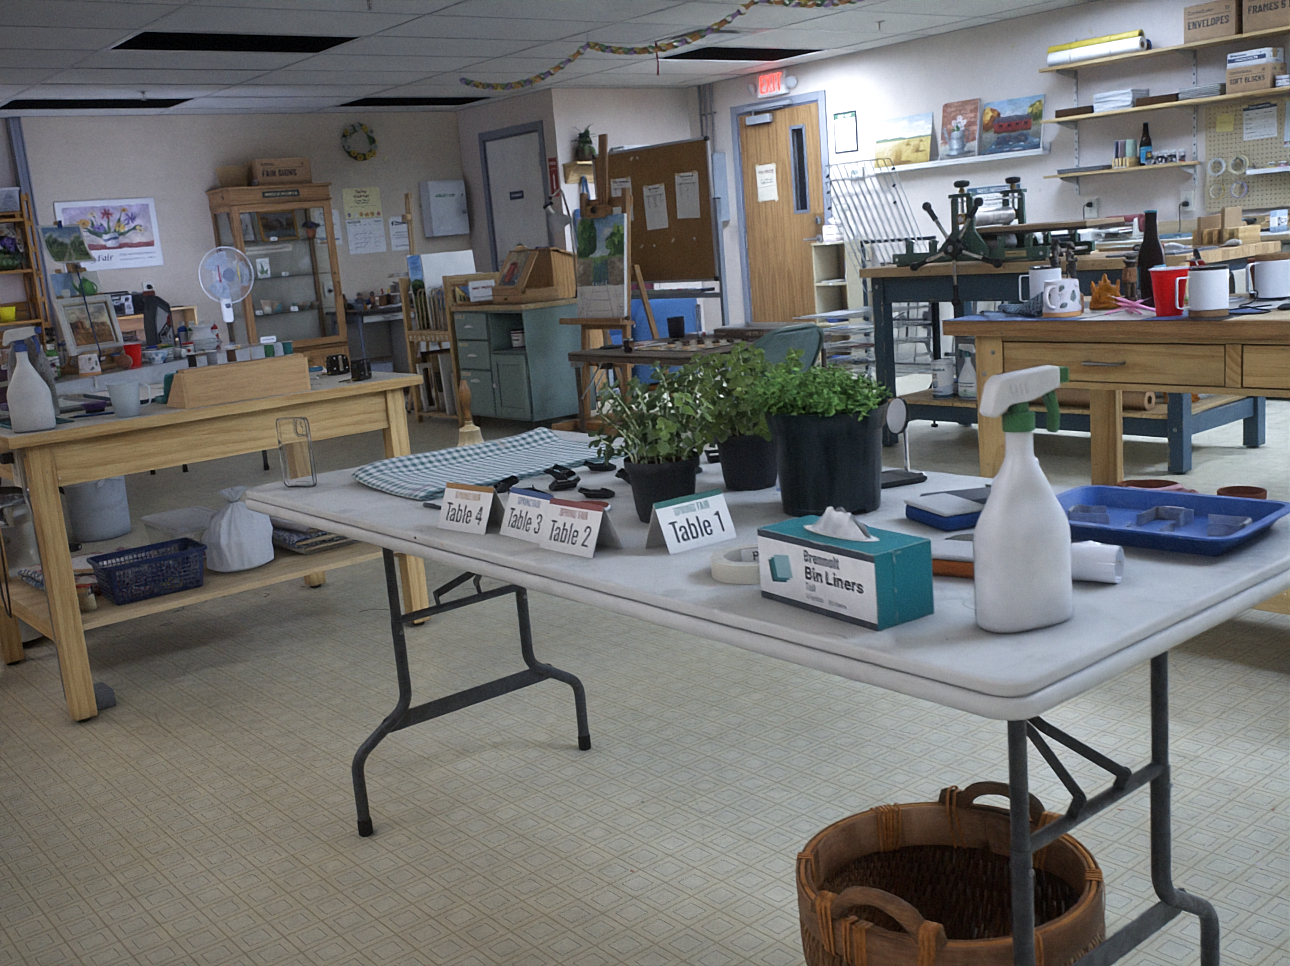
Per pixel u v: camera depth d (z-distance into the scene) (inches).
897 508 76.34
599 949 85.35
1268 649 128.95
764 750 115.06
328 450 317.28
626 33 298.78
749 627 57.79
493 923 89.77
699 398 84.53
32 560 168.12
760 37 324.37
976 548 52.65
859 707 123.13
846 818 78.56
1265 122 285.37
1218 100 287.56
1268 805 96.98
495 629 158.13
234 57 284.80
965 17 320.54
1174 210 306.08
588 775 113.00
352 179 415.56
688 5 268.27
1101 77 314.08
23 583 157.35
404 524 83.87
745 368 83.42
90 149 364.66
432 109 425.38
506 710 130.43
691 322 376.52
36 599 148.82
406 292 347.70
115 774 122.58
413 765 118.54
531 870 96.85
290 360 147.97
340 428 153.12
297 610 174.52
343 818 108.64
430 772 116.62
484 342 320.09
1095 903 67.05
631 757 116.07
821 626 55.66
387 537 83.84
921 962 64.37
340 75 327.23
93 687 142.89
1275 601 120.29
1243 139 289.79
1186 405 207.41
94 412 145.14
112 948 90.86
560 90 396.05
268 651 157.22
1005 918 78.28
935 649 51.54
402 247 428.97
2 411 150.63
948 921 79.67
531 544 75.30
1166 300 124.19
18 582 158.11
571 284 356.46
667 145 321.06
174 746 128.48
